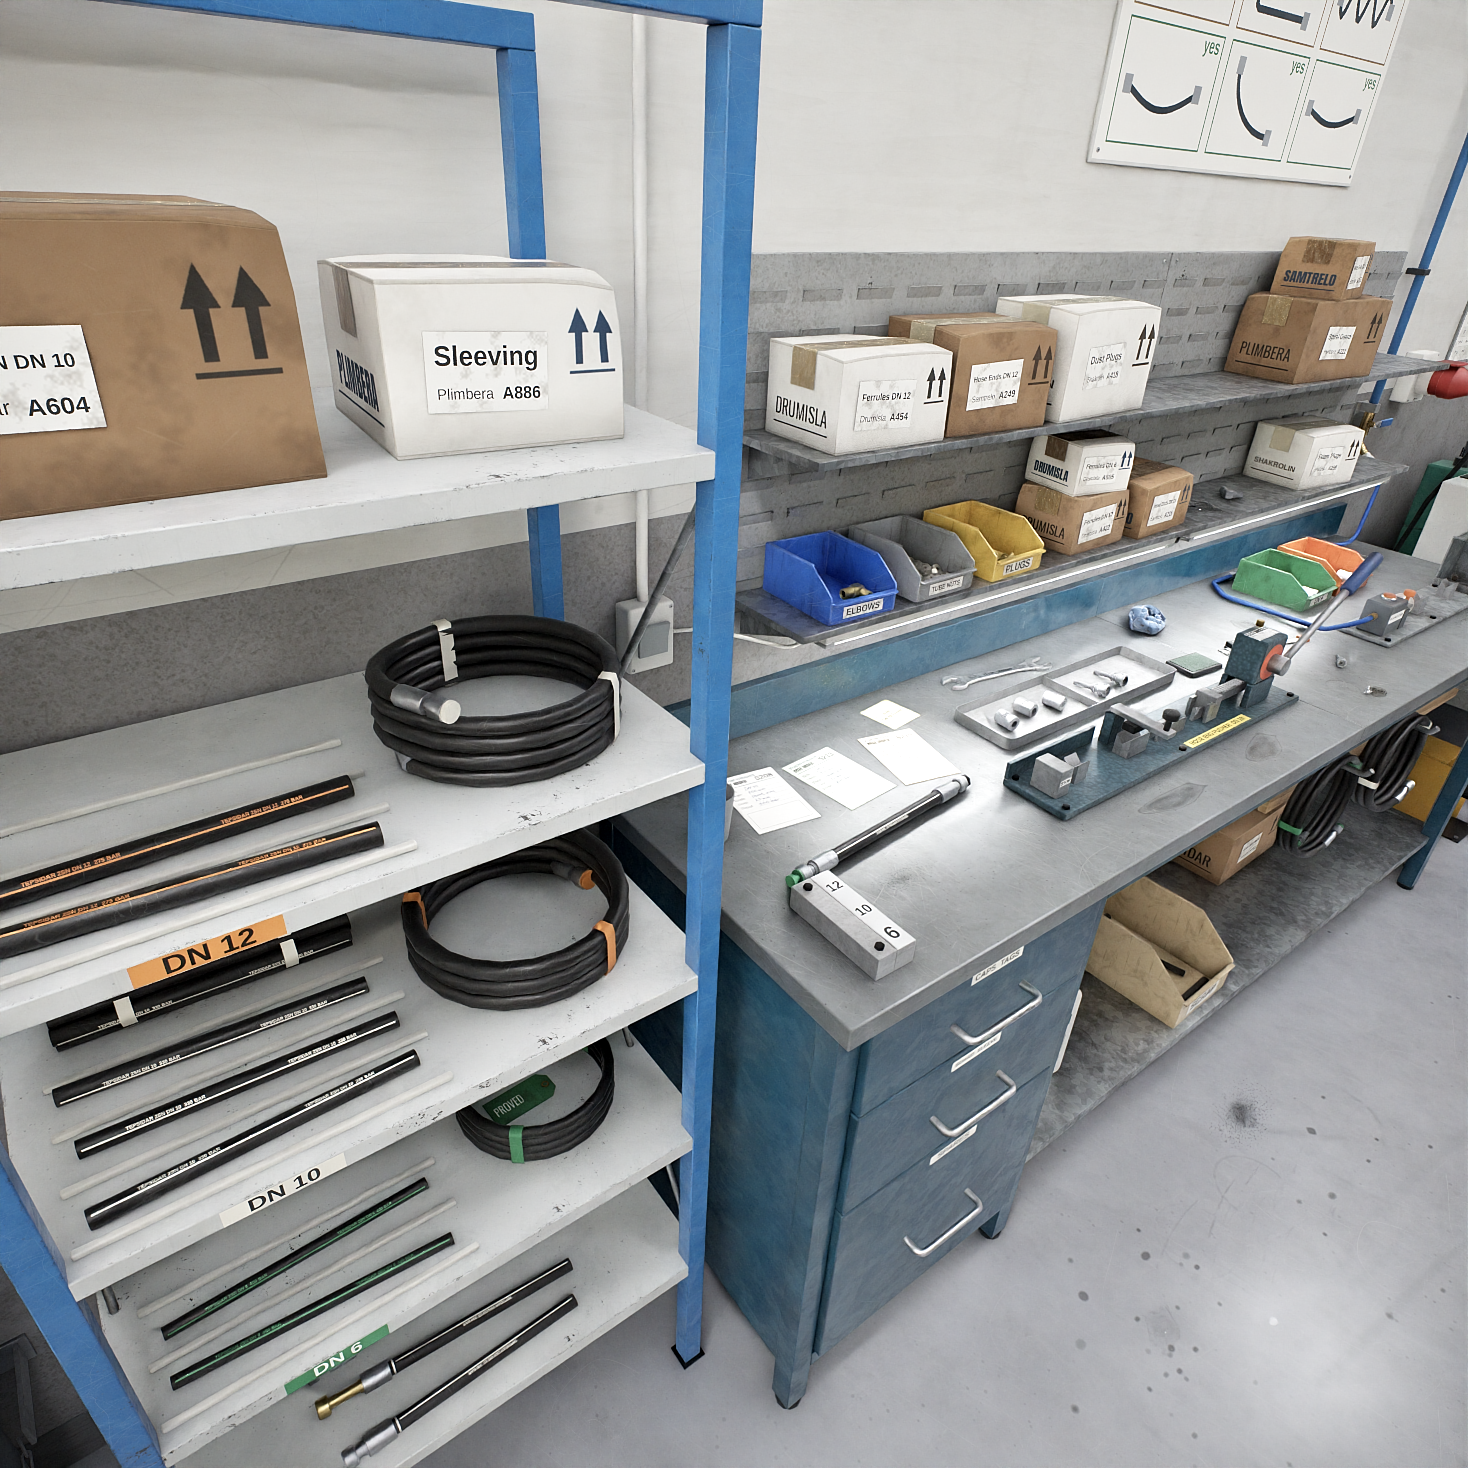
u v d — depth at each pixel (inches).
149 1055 38.96
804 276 50.76
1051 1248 71.07
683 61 42.77
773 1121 51.15
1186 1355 65.00
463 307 28.94
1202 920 84.65
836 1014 42.60
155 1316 42.25
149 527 23.78
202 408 25.35
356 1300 43.26
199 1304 42.78
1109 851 54.09
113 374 23.84
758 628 57.19
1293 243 72.96
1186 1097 83.56
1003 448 66.73
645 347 46.79
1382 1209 75.17
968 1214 59.71
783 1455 58.78
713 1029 47.95
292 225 36.62
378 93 36.45
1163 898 87.13
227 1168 35.64
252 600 41.68
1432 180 87.91
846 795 57.56
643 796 37.96
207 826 32.83
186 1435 38.44
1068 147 58.99
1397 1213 74.94
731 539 34.92
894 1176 53.14
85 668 38.92
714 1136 57.96
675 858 51.61
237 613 41.54
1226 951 83.69
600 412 32.83
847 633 55.02
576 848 49.49
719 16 26.54
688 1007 47.11
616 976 45.01
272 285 25.19
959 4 49.99
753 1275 59.03
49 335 22.70
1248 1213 74.31
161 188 33.81
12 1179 29.11
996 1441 60.00
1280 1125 81.52
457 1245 45.66
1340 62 71.42
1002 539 65.08
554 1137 49.11
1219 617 84.89
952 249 56.93
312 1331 42.04
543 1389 61.27
